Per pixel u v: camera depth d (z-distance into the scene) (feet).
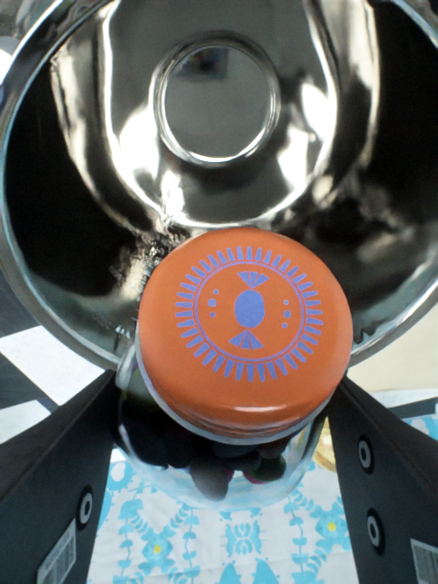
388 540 0.226
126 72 0.601
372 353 0.597
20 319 1.341
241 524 1.671
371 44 0.431
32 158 0.441
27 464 0.203
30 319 1.344
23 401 1.635
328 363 0.229
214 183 0.974
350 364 0.612
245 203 0.913
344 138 0.675
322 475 1.762
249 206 0.903
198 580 1.547
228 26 0.666
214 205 0.921
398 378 1.673
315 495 1.704
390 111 0.516
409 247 0.559
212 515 1.719
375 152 0.598
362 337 0.602
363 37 0.429
